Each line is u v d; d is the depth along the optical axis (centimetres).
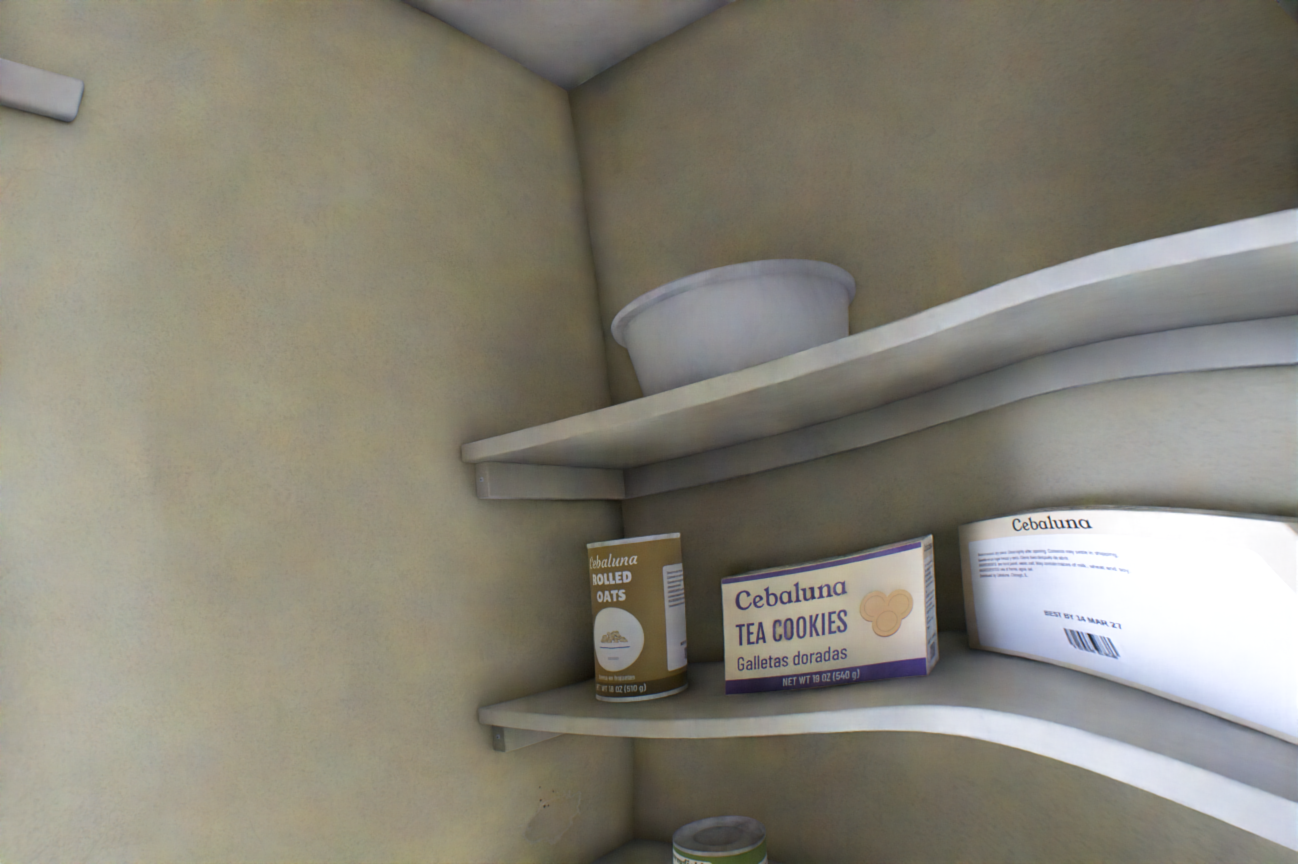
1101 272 35.7
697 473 89.0
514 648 78.5
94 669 47.0
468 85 101.1
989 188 64.6
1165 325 48.7
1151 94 55.2
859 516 72.8
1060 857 52.2
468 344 86.8
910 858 58.3
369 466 72.4
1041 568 44.6
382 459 73.7
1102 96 57.3
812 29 85.3
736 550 84.5
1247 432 48.5
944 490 64.8
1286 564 34.7
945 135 69.5
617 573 71.3
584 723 61.7
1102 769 33.0
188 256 64.5
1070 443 54.9
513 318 93.6
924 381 61.8
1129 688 40.0
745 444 84.6
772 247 87.9
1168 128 54.0
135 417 56.9
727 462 86.0
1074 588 42.3
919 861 57.8
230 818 49.6
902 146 74.3
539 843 71.4
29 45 55.7
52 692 43.7
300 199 75.3
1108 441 52.9
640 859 74.1
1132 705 37.4
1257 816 30.8
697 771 79.3
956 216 68.0
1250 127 51.6
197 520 58.3
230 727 53.5
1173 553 37.7
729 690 60.3
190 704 51.8
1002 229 63.1
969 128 66.9
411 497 74.9
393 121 88.3
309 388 70.1
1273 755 34.3
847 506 74.3
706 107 98.4
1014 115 62.7
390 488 73.4
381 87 88.5
